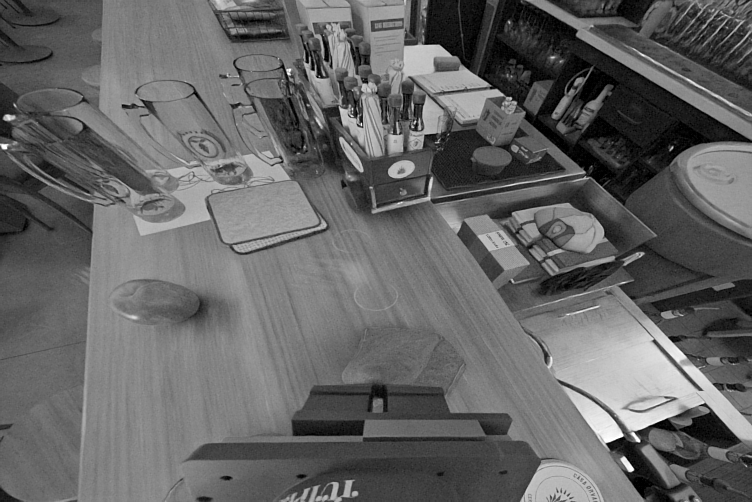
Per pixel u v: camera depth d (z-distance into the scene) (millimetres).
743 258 663
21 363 1257
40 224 1562
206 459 60
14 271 1476
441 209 726
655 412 618
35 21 2800
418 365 232
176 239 402
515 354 350
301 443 67
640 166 1456
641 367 660
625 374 649
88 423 284
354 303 370
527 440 302
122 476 264
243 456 62
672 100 1158
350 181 392
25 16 2814
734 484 515
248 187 453
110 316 340
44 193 1750
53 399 554
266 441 72
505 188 753
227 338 336
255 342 336
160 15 761
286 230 411
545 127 1918
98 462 268
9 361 1258
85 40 2730
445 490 68
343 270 394
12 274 1466
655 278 884
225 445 65
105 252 383
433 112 894
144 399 298
